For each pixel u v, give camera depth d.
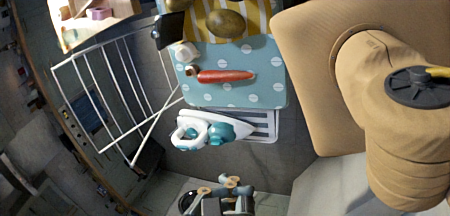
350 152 0.301
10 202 1.020
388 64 0.124
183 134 0.648
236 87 0.530
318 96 0.263
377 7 0.157
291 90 1.405
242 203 0.169
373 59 0.131
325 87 0.248
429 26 0.133
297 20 0.211
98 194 2.369
